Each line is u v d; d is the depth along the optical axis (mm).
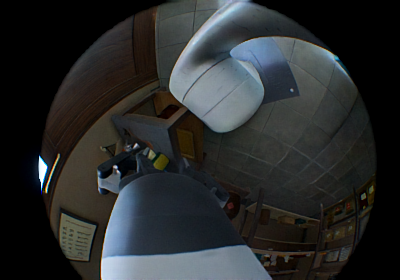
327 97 262
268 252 863
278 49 229
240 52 348
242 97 85
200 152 1047
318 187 856
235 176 1407
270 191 1362
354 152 274
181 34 294
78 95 135
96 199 458
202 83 80
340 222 555
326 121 382
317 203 1079
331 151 492
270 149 852
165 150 484
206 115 109
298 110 480
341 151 406
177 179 52
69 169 215
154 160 492
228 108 93
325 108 327
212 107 96
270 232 1500
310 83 287
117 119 425
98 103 300
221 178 1590
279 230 1506
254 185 1400
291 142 693
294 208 1482
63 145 147
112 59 191
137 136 485
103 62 151
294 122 561
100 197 499
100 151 447
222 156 1193
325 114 355
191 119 762
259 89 86
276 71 357
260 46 266
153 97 650
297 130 591
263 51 287
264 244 951
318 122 436
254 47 287
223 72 72
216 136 997
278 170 997
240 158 1105
